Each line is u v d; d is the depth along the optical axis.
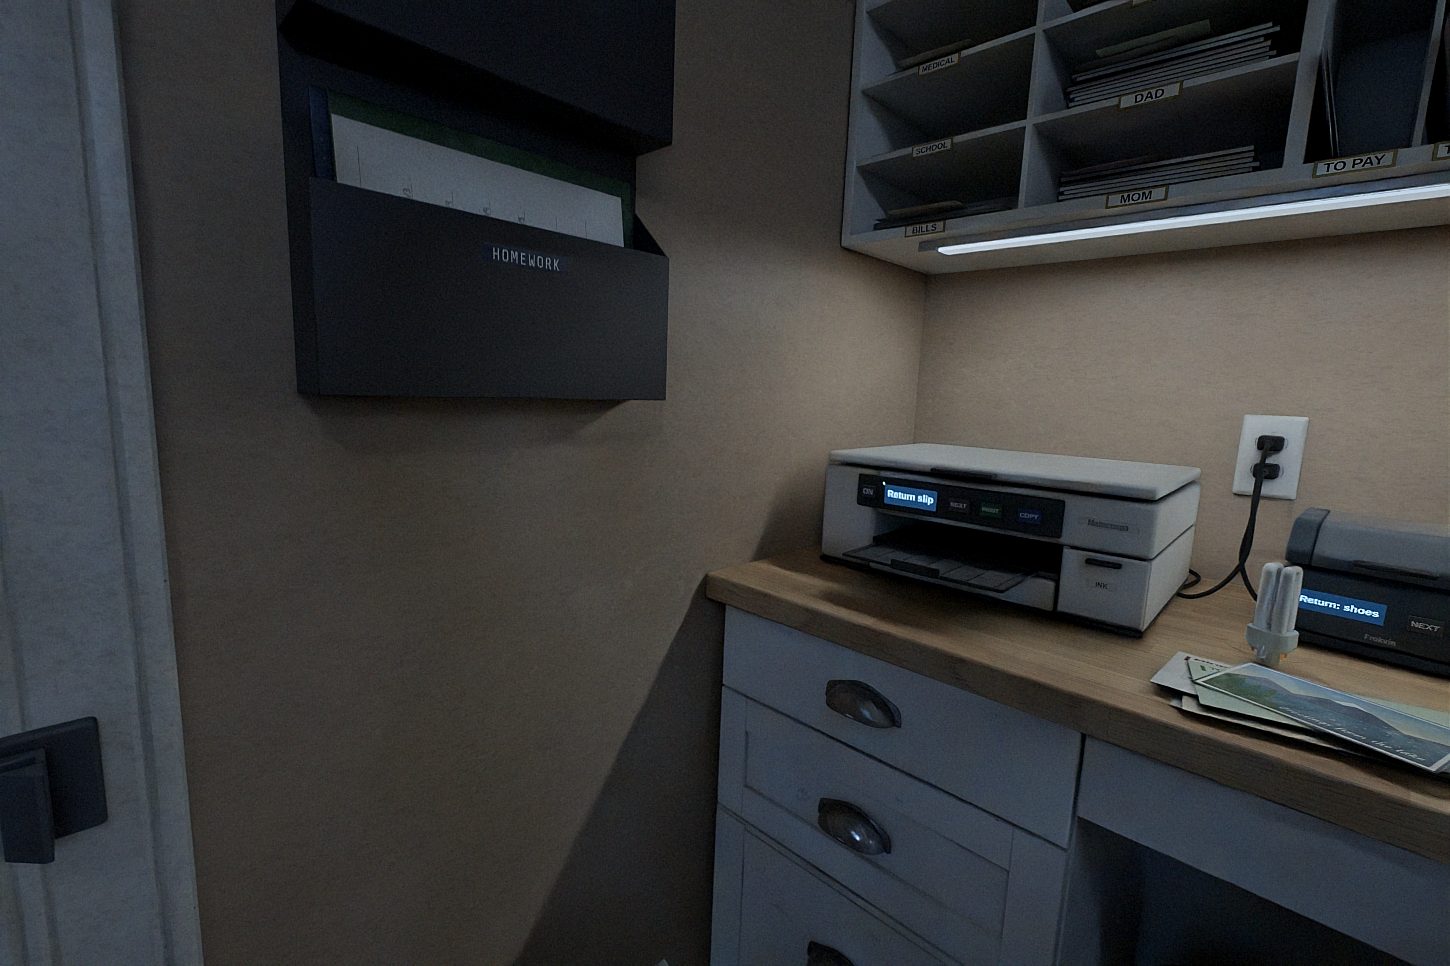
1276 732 0.501
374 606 0.586
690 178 0.787
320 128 0.500
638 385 0.689
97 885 0.460
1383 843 0.456
